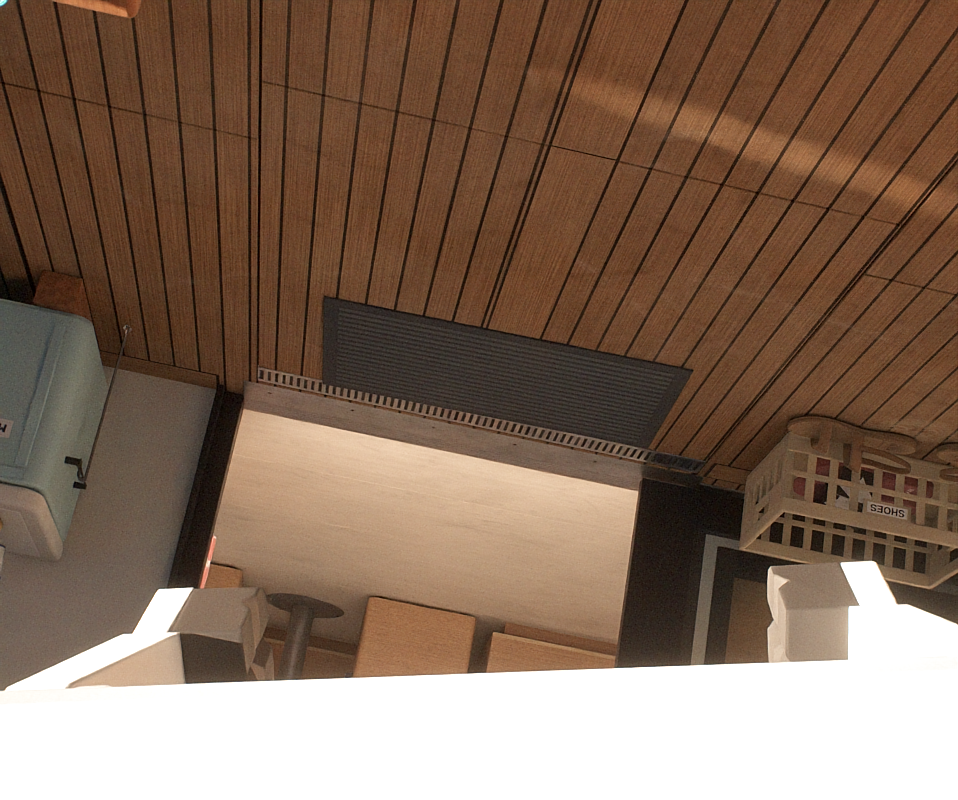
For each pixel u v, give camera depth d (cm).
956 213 236.1
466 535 425.5
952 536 319.6
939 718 15.6
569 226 259.4
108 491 343.7
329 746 15.7
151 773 15.4
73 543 338.6
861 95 212.9
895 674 16.5
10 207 289.0
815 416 312.4
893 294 262.4
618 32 209.0
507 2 207.1
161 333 330.9
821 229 247.0
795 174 233.7
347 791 14.9
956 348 276.6
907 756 15.0
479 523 413.9
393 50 221.6
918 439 315.7
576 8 205.9
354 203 264.6
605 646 505.2
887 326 273.3
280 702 16.6
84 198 279.6
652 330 290.3
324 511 427.0
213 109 244.4
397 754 15.5
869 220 242.1
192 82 238.2
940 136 218.6
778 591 20.9
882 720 15.6
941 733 15.3
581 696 16.4
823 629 20.4
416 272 284.6
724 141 228.8
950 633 19.1
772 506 323.4
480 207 258.7
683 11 202.7
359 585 492.1
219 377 348.6
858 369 290.9
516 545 426.2
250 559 485.3
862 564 21.5
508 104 229.3
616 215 253.7
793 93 215.1
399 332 308.8
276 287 300.4
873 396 300.6
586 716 16.0
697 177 239.0
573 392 321.6
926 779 14.6
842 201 238.4
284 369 337.9
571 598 465.3
